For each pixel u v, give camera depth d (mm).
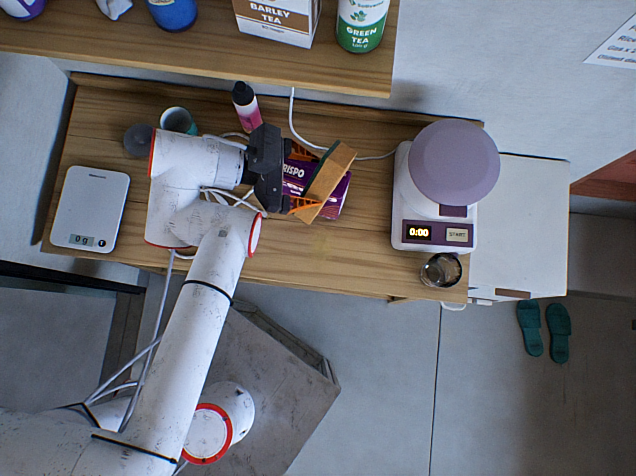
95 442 546
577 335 1967
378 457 1870
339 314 1967
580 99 1033
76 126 1202
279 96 1190
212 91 1182
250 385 1137
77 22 715
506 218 1322
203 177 742
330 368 1579
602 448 1889
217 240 715
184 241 756
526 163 1352
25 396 1892
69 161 1185
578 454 1884
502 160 1352
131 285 1811
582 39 836
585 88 988
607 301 1994
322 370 1586
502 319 1974
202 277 679
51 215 1160
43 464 517
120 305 1958
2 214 1050
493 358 1945
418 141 979
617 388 1931
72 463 521
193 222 734
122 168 1184
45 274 1240
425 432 1889
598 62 894
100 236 1134
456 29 849
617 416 1912
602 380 1936
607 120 1111
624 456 1885
